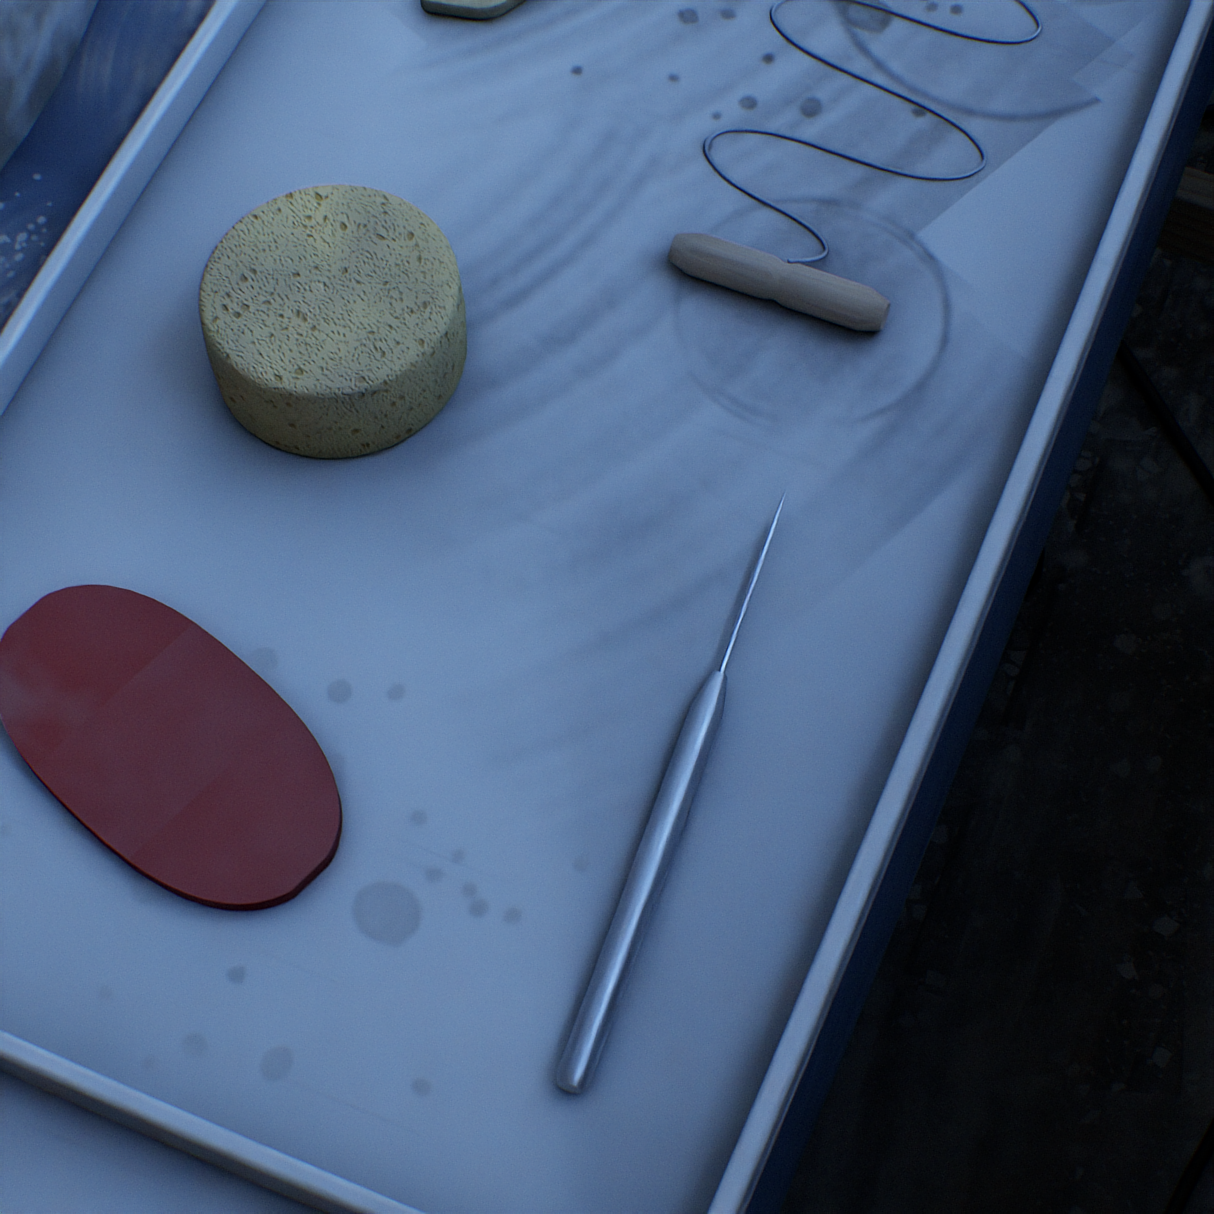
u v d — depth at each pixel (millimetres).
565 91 713
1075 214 689
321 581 640
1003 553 621
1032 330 671
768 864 601
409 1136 572
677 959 590
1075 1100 1058
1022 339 670
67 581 642
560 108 710
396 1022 585
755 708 621
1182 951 1088
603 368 668
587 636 631
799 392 663
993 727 1142
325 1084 578
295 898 600
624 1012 585
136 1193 566
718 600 635
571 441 658
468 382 667
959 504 646
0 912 600
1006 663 1157
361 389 631
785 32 721
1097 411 1220
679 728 618
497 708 622
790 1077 559
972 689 680
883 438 656
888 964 1090
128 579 642
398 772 615
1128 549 1184
